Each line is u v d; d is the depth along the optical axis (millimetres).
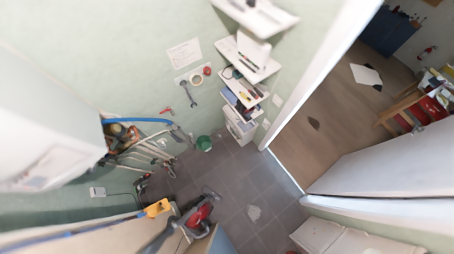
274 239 1470
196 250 919
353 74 2551
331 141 1965
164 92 947
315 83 664
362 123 2083
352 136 1991
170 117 1196
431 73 1600
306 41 561
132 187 1698
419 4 2013
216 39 861
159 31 635
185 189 1720
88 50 514
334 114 2162
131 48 617
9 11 296
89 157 566
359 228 871
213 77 1126
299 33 568
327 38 472
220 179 1770
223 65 1084
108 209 1166
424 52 2252
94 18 451
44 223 630
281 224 1536
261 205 1630
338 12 406
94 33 486
